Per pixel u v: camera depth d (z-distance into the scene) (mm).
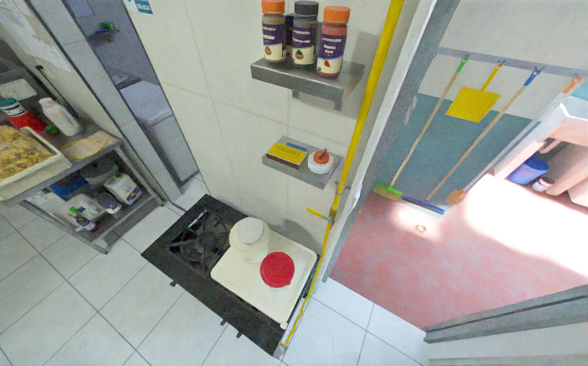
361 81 472
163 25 656
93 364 1379
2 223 2043
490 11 1104
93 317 1549
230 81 669
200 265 1118
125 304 1608
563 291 782
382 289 1707
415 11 355
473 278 1775
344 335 1502
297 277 873
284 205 1024
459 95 1362
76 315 1556
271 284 727
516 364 863
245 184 1085
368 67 446
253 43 543
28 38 1249
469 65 1281
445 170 1784
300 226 1085
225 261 912
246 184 1079
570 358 715
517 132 1376
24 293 1646
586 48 1030
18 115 1499
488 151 1531
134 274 1752
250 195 1141
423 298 1668
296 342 1472
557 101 1146
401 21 372
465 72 1311
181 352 1426
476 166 1639
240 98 696
